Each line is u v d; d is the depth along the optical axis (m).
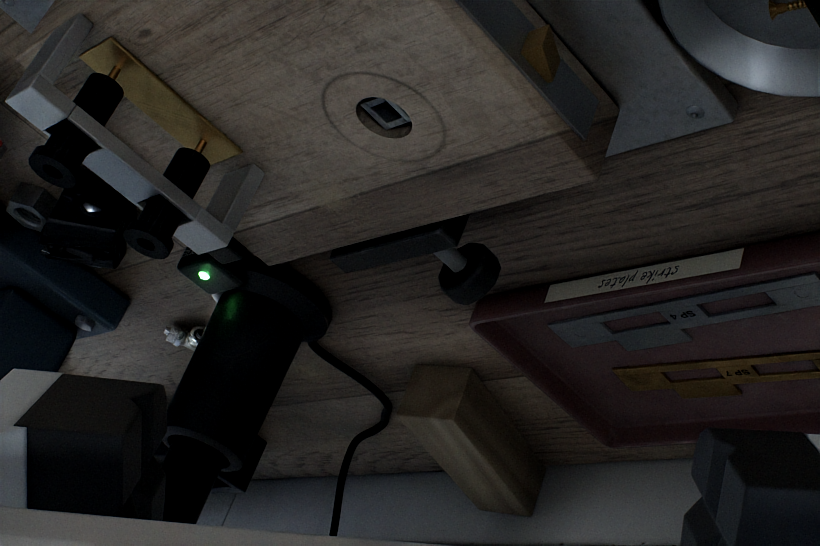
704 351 0.638
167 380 0.958
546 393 0.707
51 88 0.471
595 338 0.661
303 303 0.726
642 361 0.669
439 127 0.472
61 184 0.485
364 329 0.761
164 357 0.918
